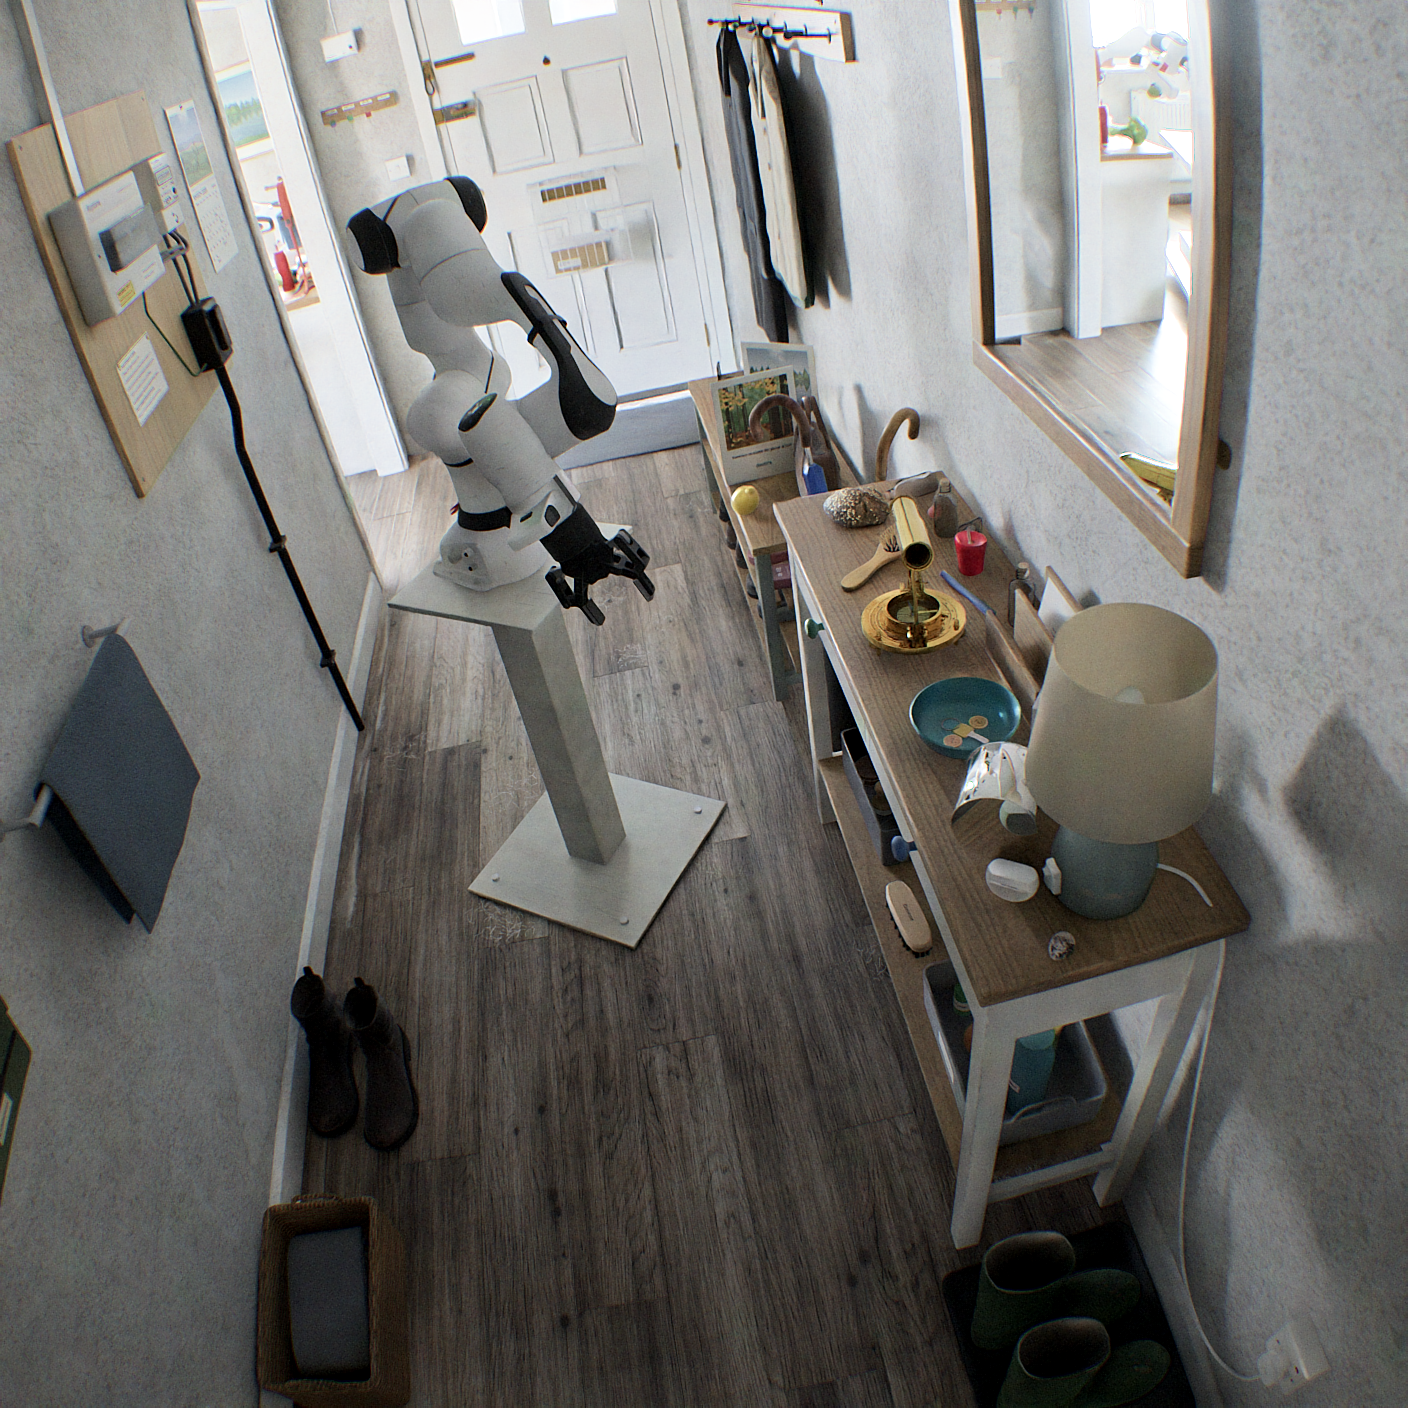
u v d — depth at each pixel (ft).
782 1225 5.396
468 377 5.449
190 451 6.900
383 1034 6.308
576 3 10.995
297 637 8.527
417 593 6.207
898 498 4.824
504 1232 5.598
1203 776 3.006
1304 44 1.942
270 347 9.041
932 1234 5.189
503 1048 6.628
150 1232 4.232
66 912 4.381
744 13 7.949
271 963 6.605
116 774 4.629
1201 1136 4.070
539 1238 5.542
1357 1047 2.755
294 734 8.012
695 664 9.482
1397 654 2.351
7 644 4.317
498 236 12.690
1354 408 2.301
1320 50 1.893
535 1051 6.575
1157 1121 4.592
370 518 13.023
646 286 13.400
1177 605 3.612
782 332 9.700
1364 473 2.331
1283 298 2.475
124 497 5.786
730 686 9.154
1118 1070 5.081
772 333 9.750
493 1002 6.934
